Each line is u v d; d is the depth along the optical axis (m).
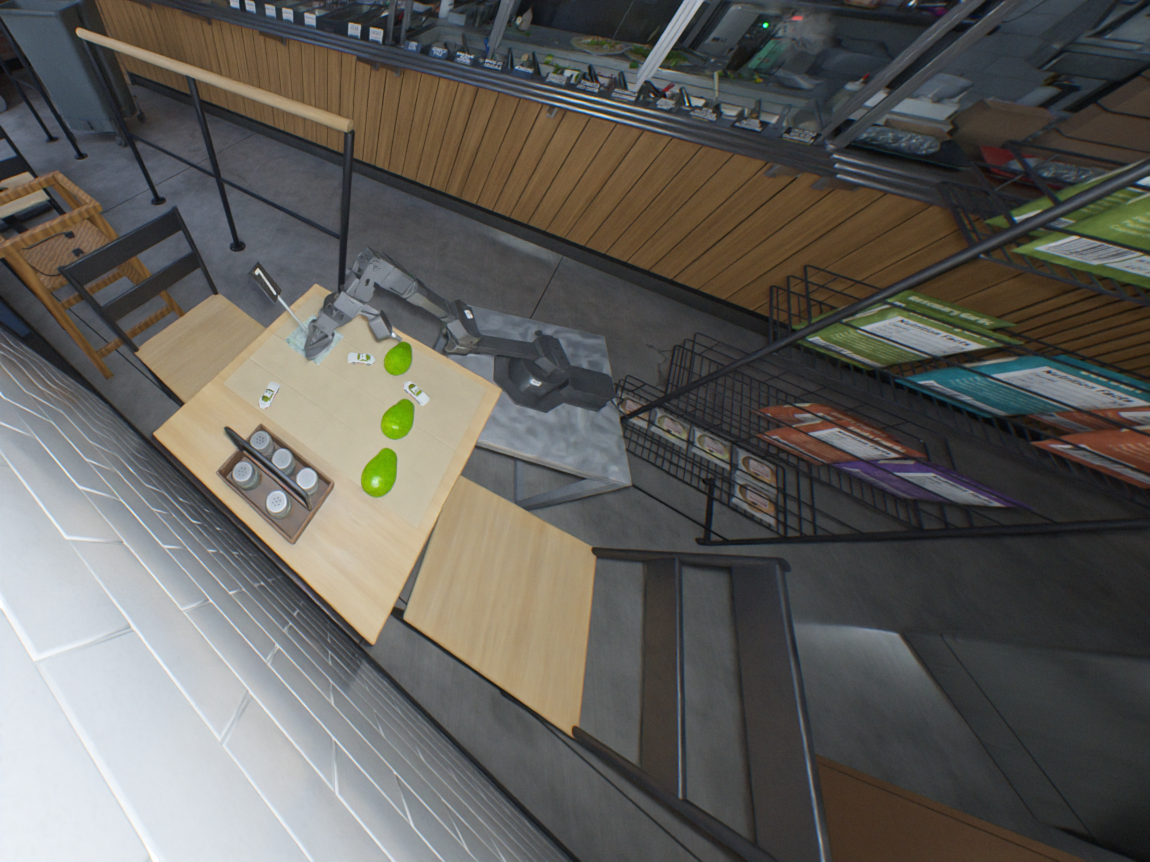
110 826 0.133
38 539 0.255
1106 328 1.187
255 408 0.766
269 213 2.426
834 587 1.200
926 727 1.006
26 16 2.257
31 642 0.175
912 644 1.107
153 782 0.162
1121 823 0.810
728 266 1.702
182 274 1.196
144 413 1.547
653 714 0.583
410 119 2.162
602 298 1.985
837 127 1.419
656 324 1.877
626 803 0.919
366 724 0.486
